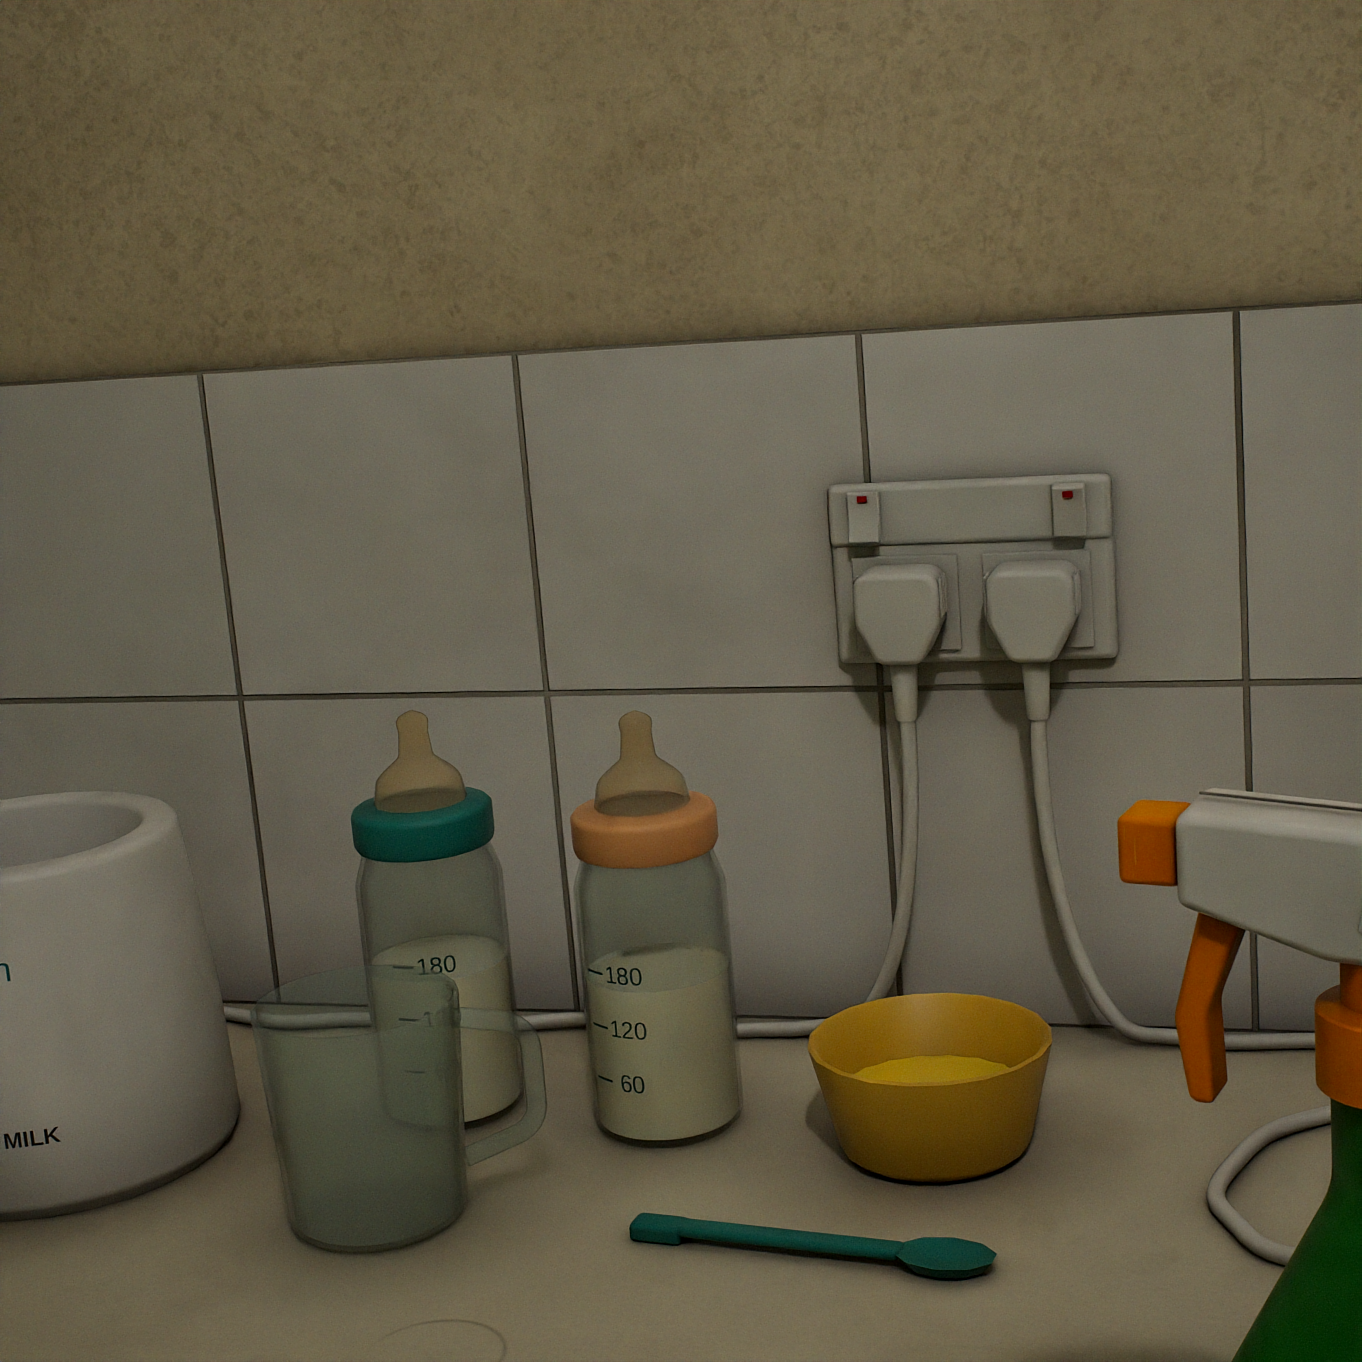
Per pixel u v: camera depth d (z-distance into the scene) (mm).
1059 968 968
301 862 1060
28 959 852
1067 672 938
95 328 1035
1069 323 905
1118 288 904
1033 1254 776
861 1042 890
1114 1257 770
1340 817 486
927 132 911
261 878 1068
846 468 944
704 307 953
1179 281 897
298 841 1058
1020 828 959
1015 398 918
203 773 1063
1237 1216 777
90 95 1009
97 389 1033
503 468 986
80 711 1074
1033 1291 751
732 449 956
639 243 955
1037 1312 738
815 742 975
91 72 1006
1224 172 883
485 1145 902
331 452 1007
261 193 997
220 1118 914
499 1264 801
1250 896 490
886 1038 895
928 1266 763
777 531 958
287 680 1040
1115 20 881
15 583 1068
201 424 1022
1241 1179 819
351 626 1024
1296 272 884
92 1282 814
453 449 991
